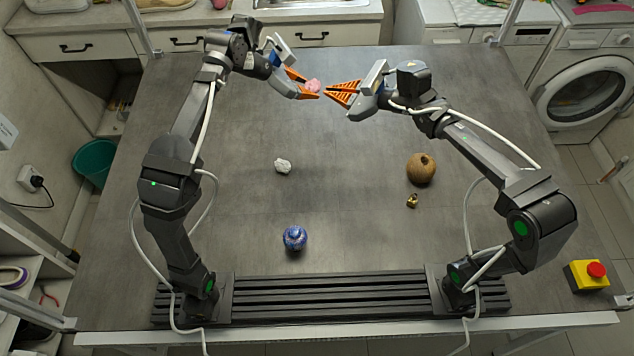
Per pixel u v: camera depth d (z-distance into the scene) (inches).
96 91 85.57
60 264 55.26
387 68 31.22
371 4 61.58
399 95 30.49
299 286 37.29
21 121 63.71
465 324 33.64
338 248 40.07
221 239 40.88
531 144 47.75
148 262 30.37
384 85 32.58
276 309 35.36
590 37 63.34
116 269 39.07
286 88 31.47
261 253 39.88
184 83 55.39
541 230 20.98
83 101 80.45
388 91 31.30
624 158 75.31
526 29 63.05
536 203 21.79
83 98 80.48
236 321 35.67
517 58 68.34
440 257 39.28
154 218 24.42
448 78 55.09
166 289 36.62
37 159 67.29
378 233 40.99
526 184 22.19
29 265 50.58
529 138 48.33
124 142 49.04
